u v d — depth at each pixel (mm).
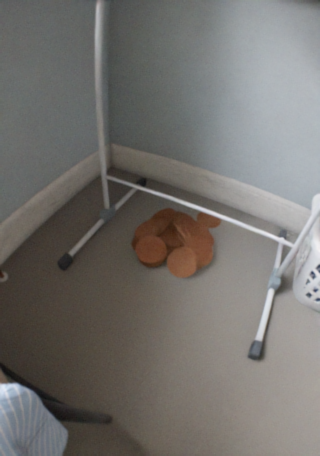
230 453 470
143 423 512
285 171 869
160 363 622
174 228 907
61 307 695
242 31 573
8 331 615
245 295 787
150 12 615
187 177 1074
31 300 694
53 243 852
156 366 616
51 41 535
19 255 799
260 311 751
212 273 833
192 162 1025
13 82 513
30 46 482
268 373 619
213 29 603
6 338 599
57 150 837
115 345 642
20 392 156
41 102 654
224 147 916
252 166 920
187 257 811
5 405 139
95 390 553
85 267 799
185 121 905
